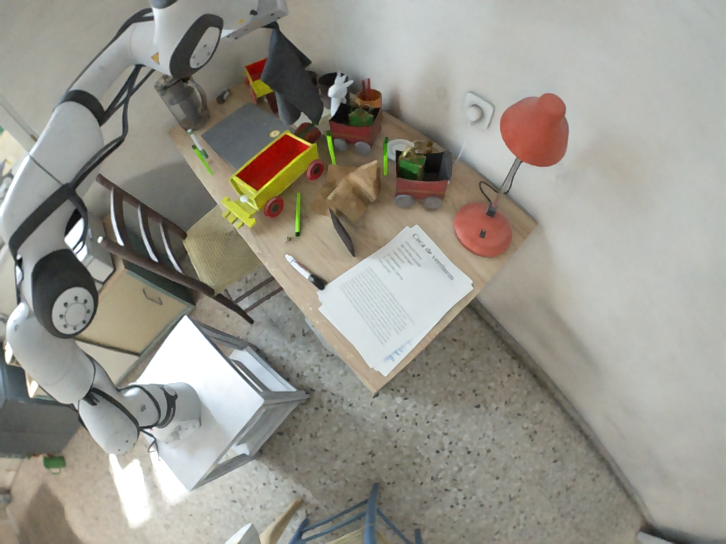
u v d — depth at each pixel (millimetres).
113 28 458
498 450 1129
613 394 763
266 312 1445
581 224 559
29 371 230
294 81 566
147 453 1222
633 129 296
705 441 331
